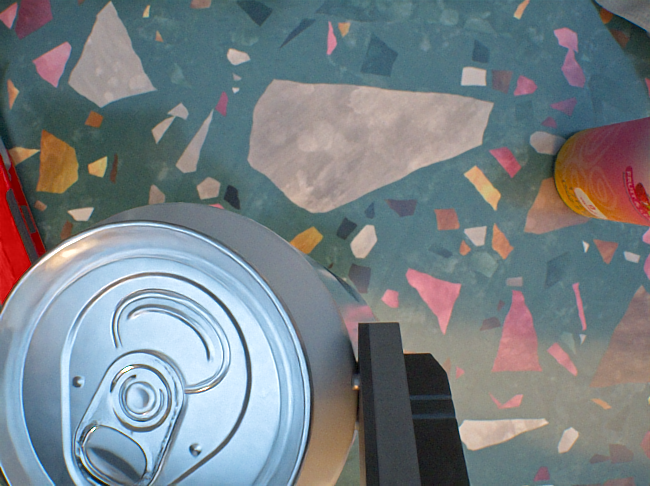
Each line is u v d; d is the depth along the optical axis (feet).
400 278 1.288
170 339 0.332
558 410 1.302
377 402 0.294
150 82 1.268
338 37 1.255
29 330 0.348
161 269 0.336
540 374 1.297
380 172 1.273
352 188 1.276
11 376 0.341
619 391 1.297
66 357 0.337
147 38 1.262
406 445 0.270
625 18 1.194
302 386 0.308
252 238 0.357
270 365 0.323
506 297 1.286
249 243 0.352
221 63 1.263
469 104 1.259
